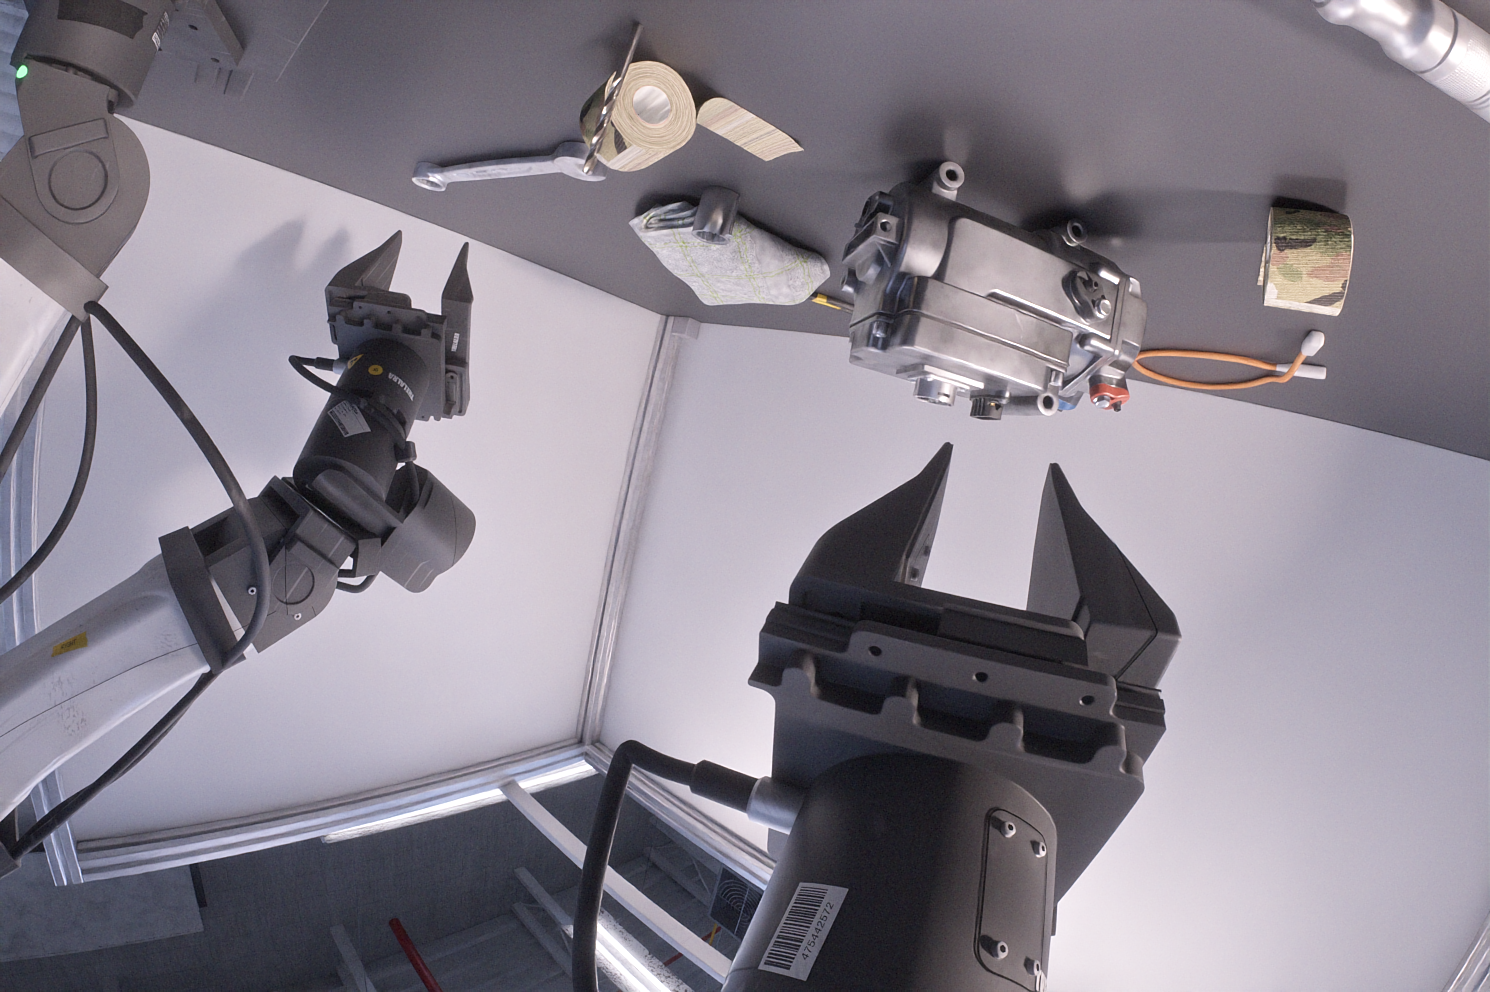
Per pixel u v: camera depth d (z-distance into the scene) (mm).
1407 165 170
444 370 372
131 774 486
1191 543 660
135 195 153
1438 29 92
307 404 654
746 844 980
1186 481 670
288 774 686
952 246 329
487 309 849
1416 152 160
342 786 765
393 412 315
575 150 421
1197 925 575
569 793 4238
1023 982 69
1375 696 502
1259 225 277
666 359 1143
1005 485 806
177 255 474
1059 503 148
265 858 2364
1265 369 500
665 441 1169
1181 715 641
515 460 957
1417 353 321
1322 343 367
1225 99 196
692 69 299
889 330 354
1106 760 90
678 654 1106
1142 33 181
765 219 523
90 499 438
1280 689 574
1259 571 607
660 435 1178
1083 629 109
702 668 1071
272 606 242
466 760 971
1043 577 151
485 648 974
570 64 308
